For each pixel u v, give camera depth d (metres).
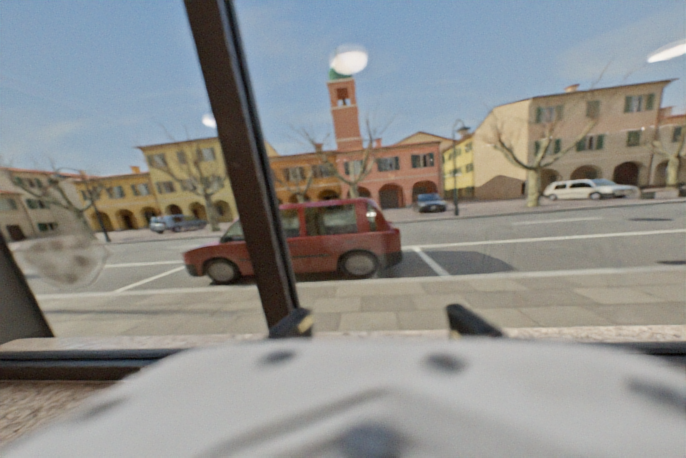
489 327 0.075
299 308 0.115
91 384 0.461
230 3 0.304
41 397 0.437
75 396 0.432
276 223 0.371
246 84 0.324
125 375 0.457
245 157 0.327
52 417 0.389
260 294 0.381
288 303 0.383
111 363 0.465
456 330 0.097
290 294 0.397
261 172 0.343
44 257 0.433
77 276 0.437
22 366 0.482
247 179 0.334
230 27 0.305
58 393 0.444
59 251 0.427
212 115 0.317
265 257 0.363
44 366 0.475
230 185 0.339
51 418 0.387
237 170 0.333
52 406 0.413
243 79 0.323
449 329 0.107
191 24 0.292
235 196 0.343
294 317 0.099
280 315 0.387
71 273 0.437
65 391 0.448
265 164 0.350
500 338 0.071
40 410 0.406
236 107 0.311
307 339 0.105
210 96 0.311
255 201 0.342
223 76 0.303
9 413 0.406
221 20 0.288
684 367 0.342
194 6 0.286
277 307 0.384
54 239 0.421
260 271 0.370
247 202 0.343
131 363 0.460
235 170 0.333
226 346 0.050
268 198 0.357
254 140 0.334
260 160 0.345
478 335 0.076
